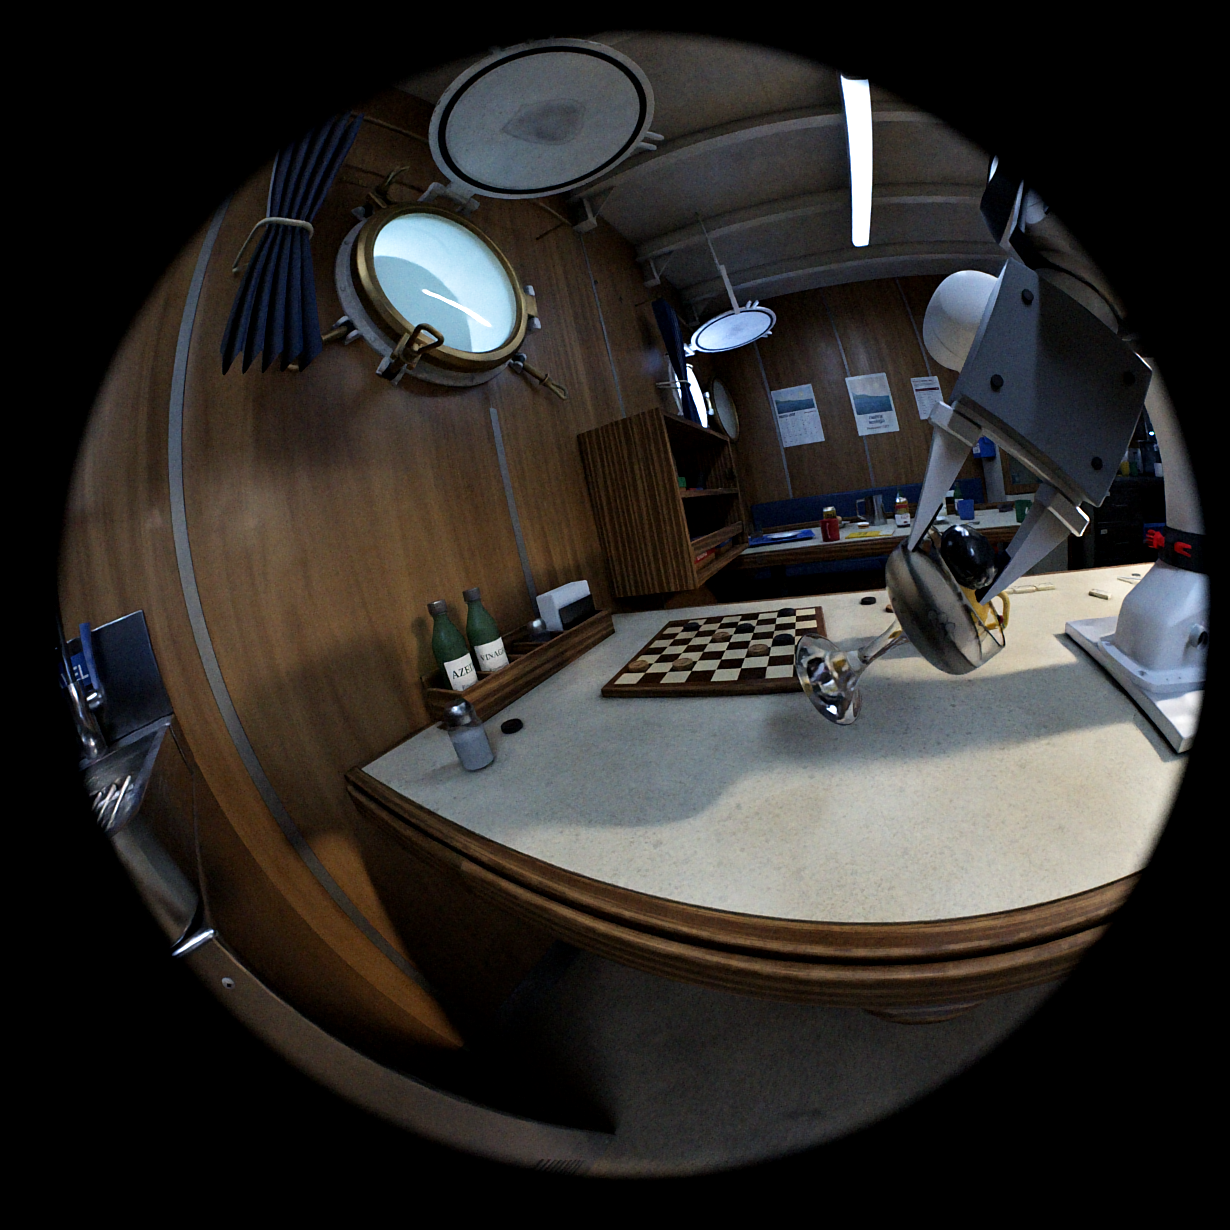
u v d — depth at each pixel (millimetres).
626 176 869
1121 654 188
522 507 793
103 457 126
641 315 1450
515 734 472
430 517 595
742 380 2501
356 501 476
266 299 221
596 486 992
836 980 122
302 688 388
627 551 1005
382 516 516
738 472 2643
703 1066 391
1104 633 243
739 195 1106
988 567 144
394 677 517
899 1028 326
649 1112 294
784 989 139
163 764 120
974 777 208
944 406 135
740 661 518
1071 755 164
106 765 100
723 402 2212
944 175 614
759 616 690
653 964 181
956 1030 246
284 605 377
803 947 145
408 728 526
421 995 390
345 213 340
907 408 2034
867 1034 348
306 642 401
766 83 408
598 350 1108
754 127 592
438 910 488
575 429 976
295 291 255
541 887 230
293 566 390
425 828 305
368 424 485
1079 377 72
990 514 1379
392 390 517
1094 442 79
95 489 124
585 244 1079
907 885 155
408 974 389
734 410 2368
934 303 277
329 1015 98
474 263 588
